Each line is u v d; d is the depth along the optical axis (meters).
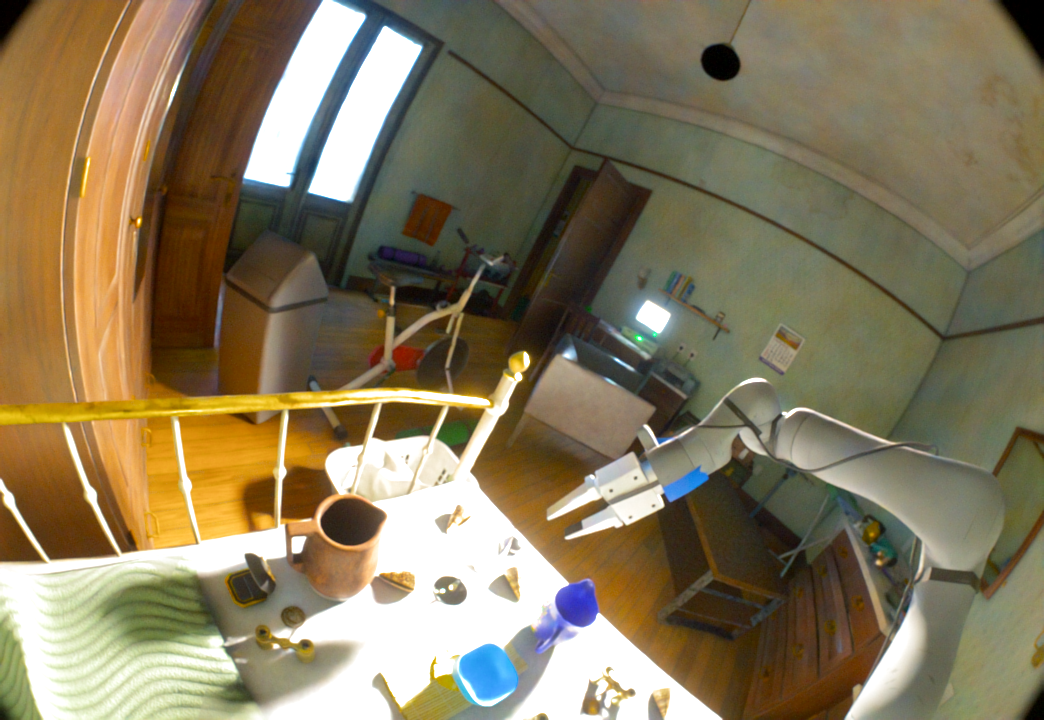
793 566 2.431
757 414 0.392
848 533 1.275
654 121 3.478
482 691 0.432
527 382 3.427
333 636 0.423
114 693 0.121
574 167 4.200
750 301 3.040
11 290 0.127
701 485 2.028
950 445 1.155
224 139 1.102
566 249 3.378
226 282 1.194
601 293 4.081
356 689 0.364
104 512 0.357
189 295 1.401
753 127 2.671
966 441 0.991
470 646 0.508
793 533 2.716
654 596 1.604
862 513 1.753
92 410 0.235
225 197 1.276
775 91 1.928
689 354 3.460
